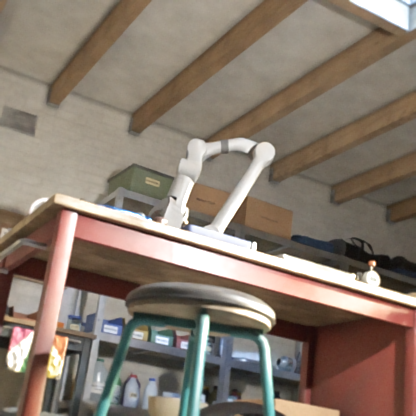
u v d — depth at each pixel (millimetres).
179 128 5251
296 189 5717
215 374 4946
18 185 4581
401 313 2148
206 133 5274
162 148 5188
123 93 4853
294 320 2560
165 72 4524
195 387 1224
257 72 4388
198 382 1230
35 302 4448
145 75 4590
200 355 1253
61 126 4833
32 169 4654
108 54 4406
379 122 4576
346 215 5914
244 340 5130
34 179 4644
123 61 4461
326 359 2514
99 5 3937
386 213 6140
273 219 5012
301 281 1992
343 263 5163
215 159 5397
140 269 2148
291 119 4906
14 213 4502
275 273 1954
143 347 4237
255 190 5512
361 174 5602
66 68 4590
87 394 3997
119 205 4387
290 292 1964
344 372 2413
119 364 1381
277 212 5046
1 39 4395
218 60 4039
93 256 2074
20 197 4567
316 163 5175
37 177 4658
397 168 5246
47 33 4268
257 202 4973
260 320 1349
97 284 2257
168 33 4110
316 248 5077
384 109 4568
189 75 4346
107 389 1362
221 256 1882
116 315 4692
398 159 5264
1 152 4579
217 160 5404
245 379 5038
